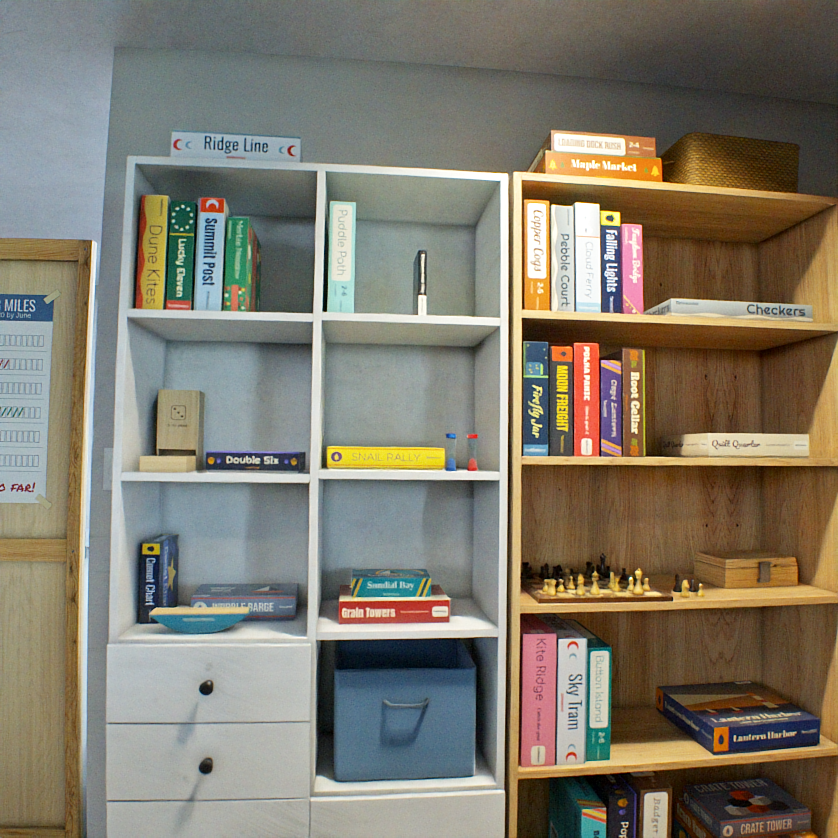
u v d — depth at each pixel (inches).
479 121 76.54
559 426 61.64
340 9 66.46
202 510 69.79
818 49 70.62
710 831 64.51
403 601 61.19
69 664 72.91
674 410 76.26
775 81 77.52
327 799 56.55
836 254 65.03
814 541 67.68
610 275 63.32
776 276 74.81
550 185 62.73
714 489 76.30
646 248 76.95
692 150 65.73
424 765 59.61
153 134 72.36
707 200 65.40
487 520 65.30
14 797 72.08
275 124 73.91
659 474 75.66
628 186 62.59
